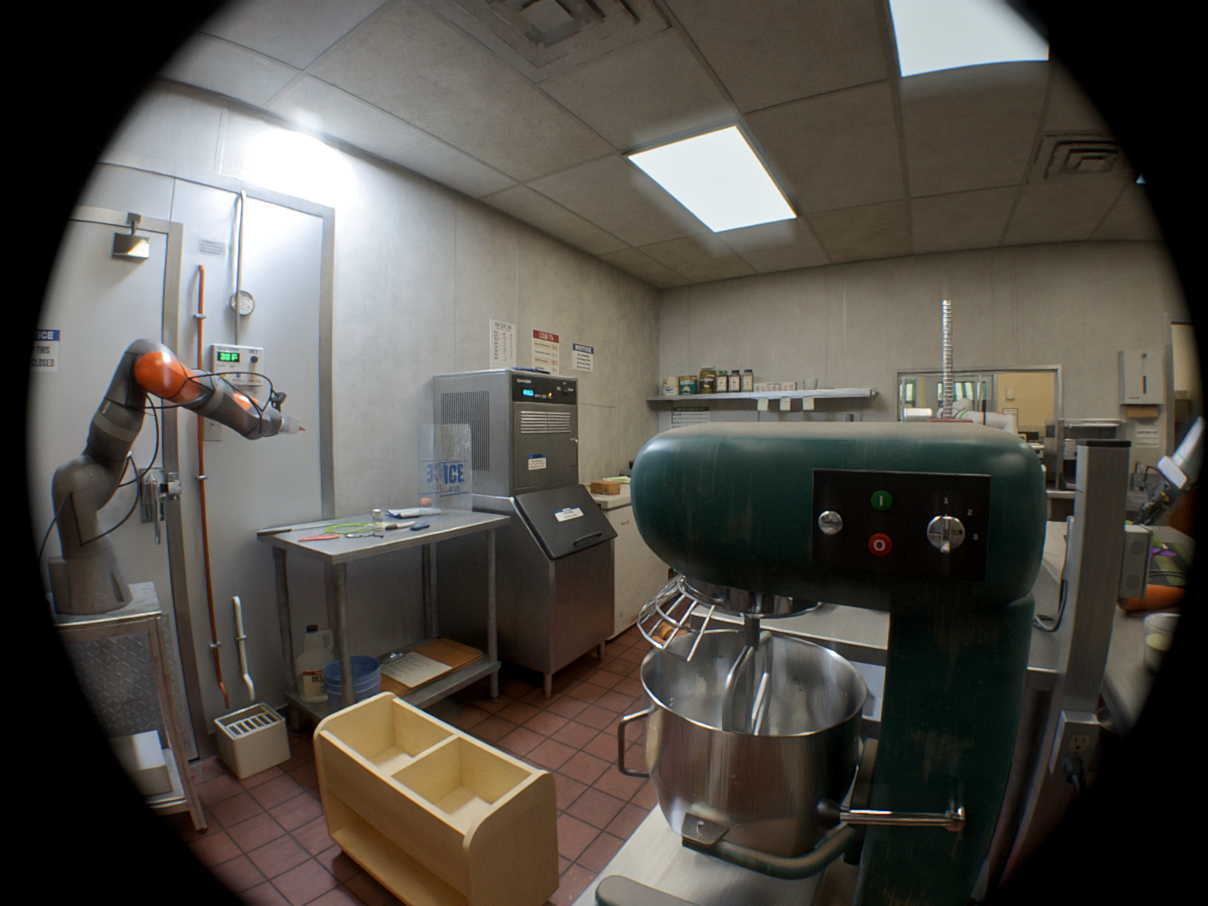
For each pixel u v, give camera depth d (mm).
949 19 1346
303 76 1676
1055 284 3240
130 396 1287
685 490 632
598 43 1615
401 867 1248
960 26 1367
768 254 3851
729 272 4335
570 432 2789
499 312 3092
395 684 2017
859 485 519
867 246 3597
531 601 2343
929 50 1519
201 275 1715
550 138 2242
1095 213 2631
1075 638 656
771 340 4356
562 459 2733
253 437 1665
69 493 1158
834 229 3300
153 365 1255
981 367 3524
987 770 485
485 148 2313
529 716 2211
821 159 2386
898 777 542
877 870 552
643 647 2938
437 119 2051
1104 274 3056
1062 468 2823
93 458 1279
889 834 546
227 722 1770
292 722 1941
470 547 2547
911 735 535
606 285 4102
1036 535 460
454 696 2364
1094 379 3138
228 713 1814
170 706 1298
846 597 557
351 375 2293
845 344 4042
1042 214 2778
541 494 2519
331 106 1892
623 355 4351
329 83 1742
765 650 814
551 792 1207
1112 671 688
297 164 2015
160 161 1553
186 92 1585
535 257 3361
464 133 2174
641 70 1767
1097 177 2184
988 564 467
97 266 1422
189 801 1295
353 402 2305
